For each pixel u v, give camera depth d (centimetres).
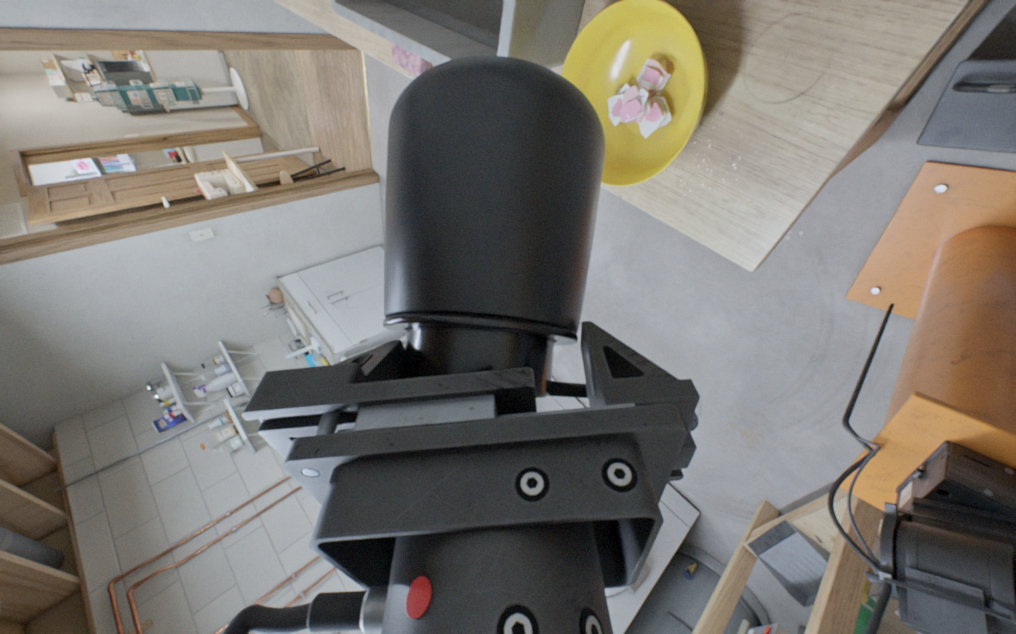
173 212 219.5
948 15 29.3
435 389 11.1
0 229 280.2
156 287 233.3
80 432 240.7
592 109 16.0
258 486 235.4
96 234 198.2
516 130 14.0
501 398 11.2
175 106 452.0
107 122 413.6
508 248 13.8
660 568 164.3
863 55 33.2
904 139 90.2
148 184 329.3
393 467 9.8
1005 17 74.4
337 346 247.3
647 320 164.1
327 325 258.0
